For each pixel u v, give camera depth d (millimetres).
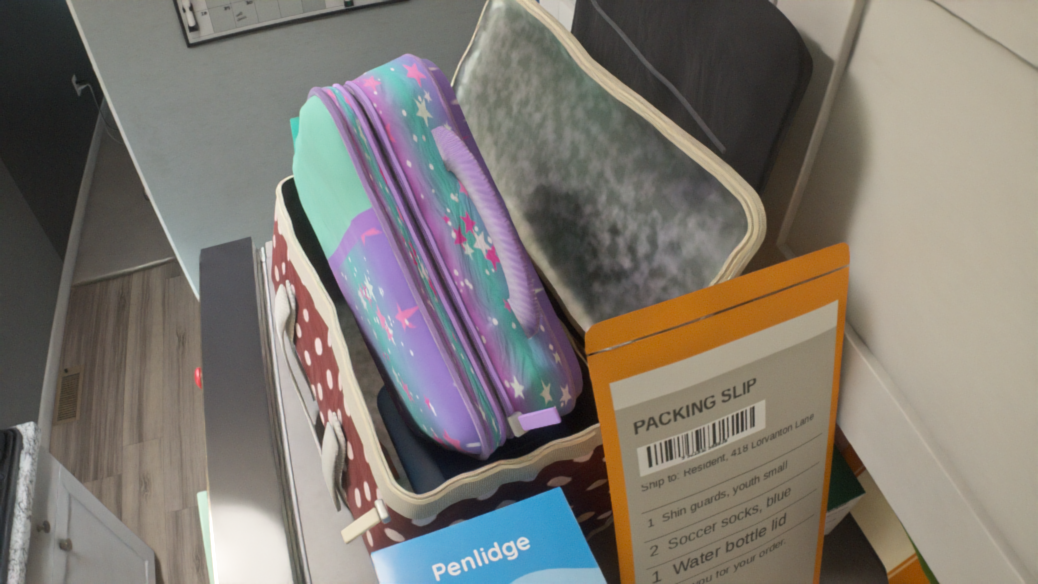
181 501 2277
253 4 1530
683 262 367
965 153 262
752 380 342
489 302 367
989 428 278
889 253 326
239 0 1510
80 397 2575
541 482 398
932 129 277
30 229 2702
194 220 1924
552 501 358
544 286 663
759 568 397
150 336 2800
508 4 502
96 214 3378
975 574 290
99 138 3840
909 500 334
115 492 2292
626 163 403
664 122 372
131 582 1805
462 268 365
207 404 588
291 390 617
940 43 259
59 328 2783
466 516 387
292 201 559
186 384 2628
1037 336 244
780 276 331
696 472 349
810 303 341
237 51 1609
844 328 369
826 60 326
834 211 363
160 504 2266
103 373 2664
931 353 310
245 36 1589
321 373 480
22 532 1263
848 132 334
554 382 373
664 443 337
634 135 398
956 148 266
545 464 386
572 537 344
